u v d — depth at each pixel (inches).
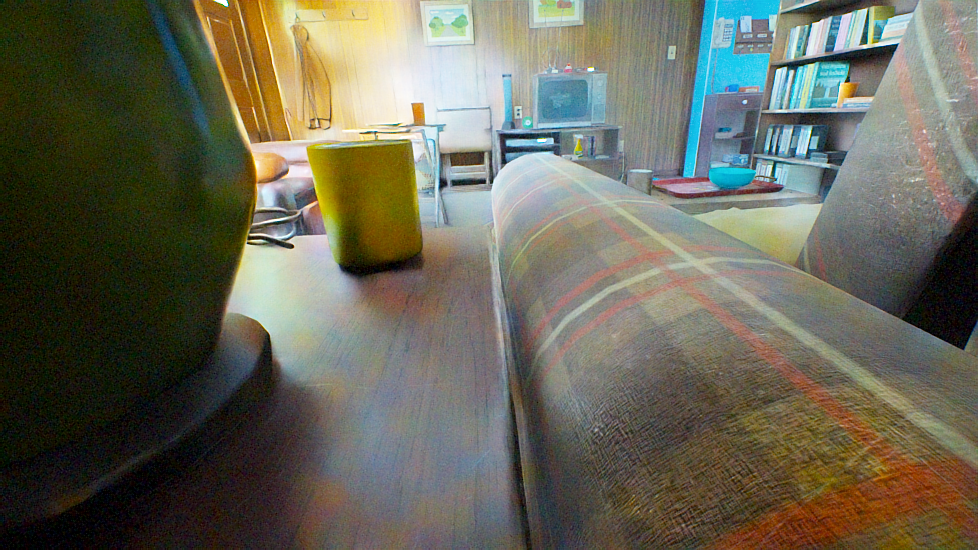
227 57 113.21
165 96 4.25
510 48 140.04
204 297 5.43
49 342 3.86
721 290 6.30
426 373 6.96
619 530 4.20
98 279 3.90
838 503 3.19
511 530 4.27
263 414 6.16
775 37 89.86
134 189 3.94
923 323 8.11
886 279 7.95
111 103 3.74
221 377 6.00
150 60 4.12
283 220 14.13
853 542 2.95
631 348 5.93
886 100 7.69
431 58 140.00
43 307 3.64
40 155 3.31
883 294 8.06
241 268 12.65
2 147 3.12
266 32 134.29
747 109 140.65
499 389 6.47
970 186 6.54
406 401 6.29
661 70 145.25
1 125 3.11
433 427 5.73
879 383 4.06
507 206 19.10
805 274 7.47
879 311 6.08
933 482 3.08
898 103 7.45
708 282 6.61
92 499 4.40
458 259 12.48
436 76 142.18
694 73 143.20
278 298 10.30
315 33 135.23
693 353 5.24
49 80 3.34
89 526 4.48
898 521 2.95
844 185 8.73
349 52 137.91
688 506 3.80
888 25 67.33
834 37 78.64
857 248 8.48
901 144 7.44
